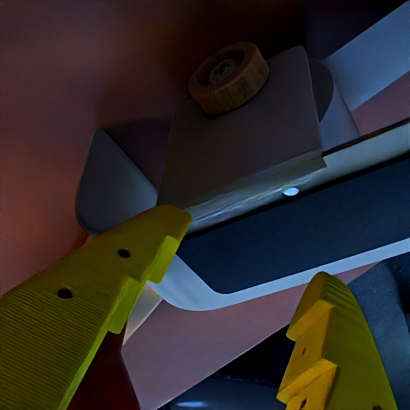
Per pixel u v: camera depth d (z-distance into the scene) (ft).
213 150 0.301
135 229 0.221
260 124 0.291
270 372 7.190
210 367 0.727
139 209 0.434
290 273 0.306
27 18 0.361
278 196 0.265
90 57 0.384
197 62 0.387
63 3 0.353
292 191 0.311
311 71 0.337
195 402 4.971
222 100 0.312
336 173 0.250
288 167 0.256
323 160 0.247
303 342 0.243
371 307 6.021
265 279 0.312
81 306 0.183
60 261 0.196
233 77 0.305
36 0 0.351
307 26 0.364
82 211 0.353
